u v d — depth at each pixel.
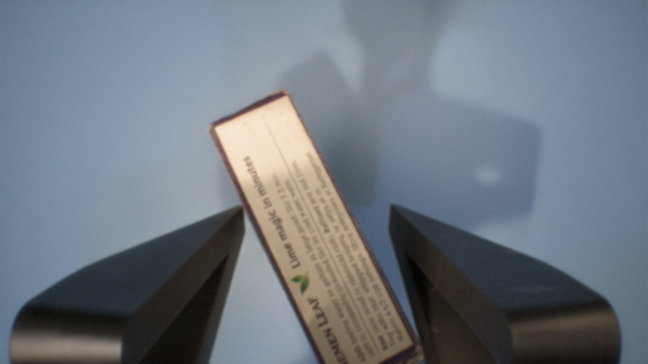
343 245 0.129
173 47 0.249
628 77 0.229
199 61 0.248
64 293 0.077
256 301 0.258
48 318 0.070
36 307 0.072
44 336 0.069
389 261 0.249
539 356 0.070
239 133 0.134
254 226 0.129
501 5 0.231
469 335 0.110
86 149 0.259
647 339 0.240
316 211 0.130
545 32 0.230
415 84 0.239
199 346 0.108
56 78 0.257
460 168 0.241
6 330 0.276
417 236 0.117
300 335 0.258
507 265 0.091
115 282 0.083
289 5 0.241
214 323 0.118
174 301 0.090
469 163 0.241
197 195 0.256
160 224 0.259
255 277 0.257
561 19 0.229
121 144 0.257
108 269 0.088
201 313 0.115
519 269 0.088
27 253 0.269
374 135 0.244
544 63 0.232
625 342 0.242
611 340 0.070
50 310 0.071
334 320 0.124
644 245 0.236
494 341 0.076
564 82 0.232
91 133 0.258
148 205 0.259
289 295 0.124
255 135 0.134
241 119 0.135
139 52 0.251
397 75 0.240
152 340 0.080
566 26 0.229
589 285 0.241
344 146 0.246
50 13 0.254
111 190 0.260
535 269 0.088
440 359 0.106
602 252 0.238
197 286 0.103
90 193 0.262
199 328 0.111
